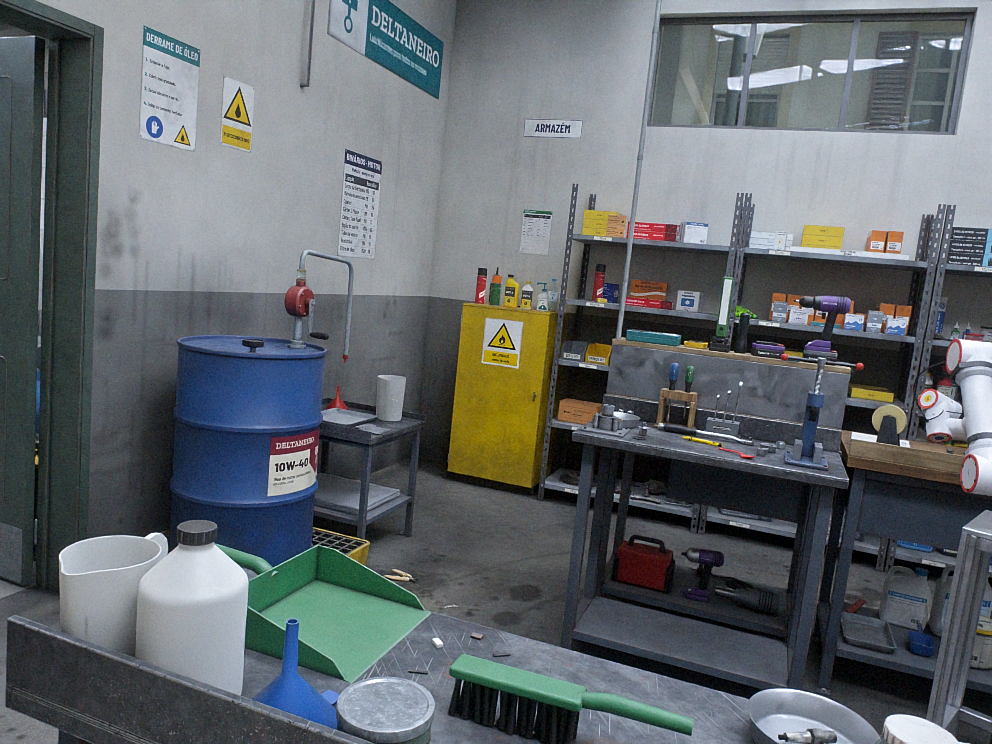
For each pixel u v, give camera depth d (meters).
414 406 5.487
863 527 2.716
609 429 2.600
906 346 4.394
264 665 0.957
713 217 4.727
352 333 4.546
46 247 2.794
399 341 5.128
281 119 3.658
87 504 2.894
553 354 4.892
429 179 5.208
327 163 4.064
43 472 2.899
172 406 3.250
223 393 2.788
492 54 5.155
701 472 2.956
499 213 5.233
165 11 2.922
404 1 4.570
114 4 2.707
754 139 4.603
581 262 5.054
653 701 0.965
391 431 3.545
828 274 4.518
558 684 0.861
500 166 5.202
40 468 2.903
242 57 3.350
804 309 4.215
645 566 3.109
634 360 2.939
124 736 0.801
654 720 0.812
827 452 2.649
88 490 2.889
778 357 2.792
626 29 4.821
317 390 3.029
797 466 2.369
